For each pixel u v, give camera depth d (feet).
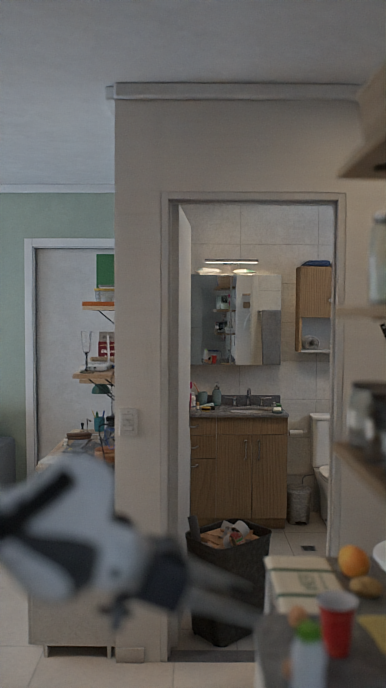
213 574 2.871
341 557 5.517
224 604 2.606
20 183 15.268
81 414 15.951
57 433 15.978
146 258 8.702
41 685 8.418
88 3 6.236
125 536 2.604
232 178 8.640
